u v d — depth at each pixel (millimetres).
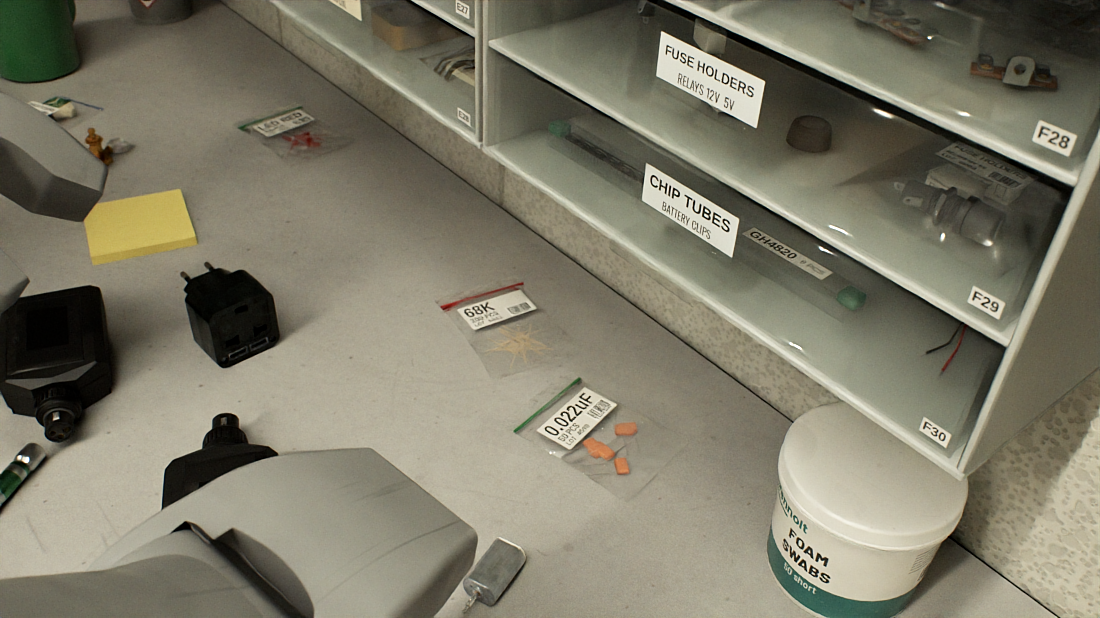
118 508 572
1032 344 344
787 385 656
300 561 318
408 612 319
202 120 940
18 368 613
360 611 308
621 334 719
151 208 803
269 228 803
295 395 652
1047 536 539
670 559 563
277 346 690
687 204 442
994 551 571
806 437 526
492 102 539
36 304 665
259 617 295
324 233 802
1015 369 346
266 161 886
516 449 624
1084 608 537
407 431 632
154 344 685
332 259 774
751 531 581
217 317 643
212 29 1106
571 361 693
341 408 645
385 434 629
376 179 871
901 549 483
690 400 667
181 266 757
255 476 342
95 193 532
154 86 990
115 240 766
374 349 692
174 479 551
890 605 523
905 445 525
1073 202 302
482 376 676
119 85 988
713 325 693
